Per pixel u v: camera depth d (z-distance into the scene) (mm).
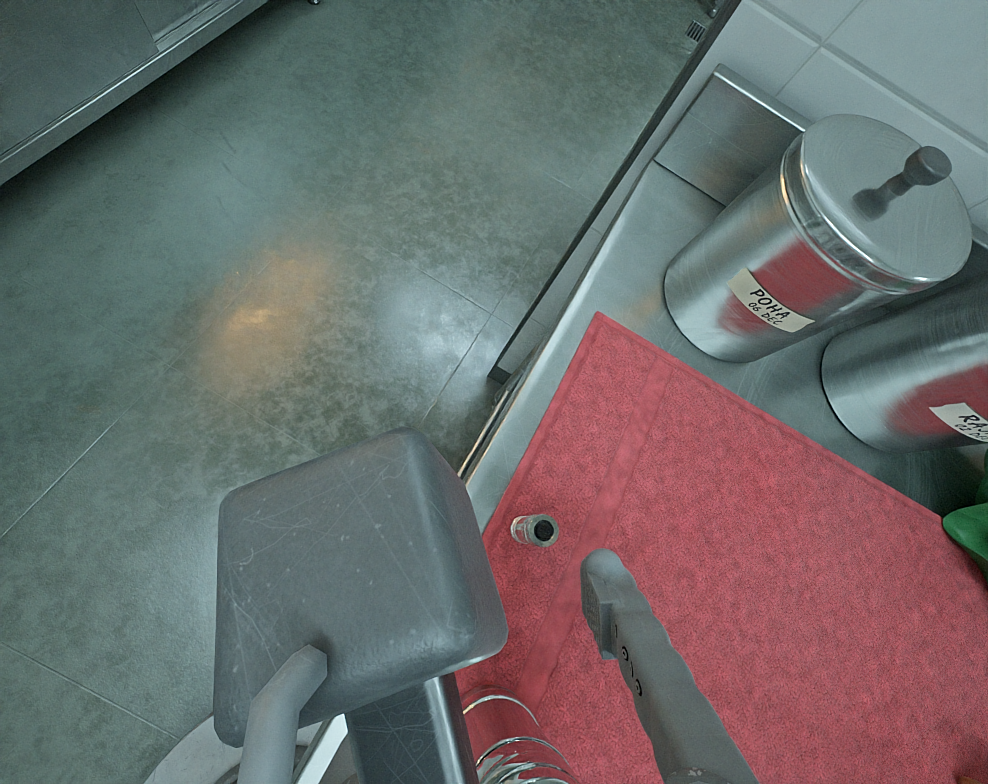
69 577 930
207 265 1193
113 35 1052
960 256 280
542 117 1640
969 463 442
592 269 409
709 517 356
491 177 1501
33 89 976
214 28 1247
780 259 299
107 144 1233
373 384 1197
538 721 285
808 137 284
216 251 1210
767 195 301
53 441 995
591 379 370
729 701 316
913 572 384
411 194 1408
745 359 398
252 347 1154
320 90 1451
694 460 369
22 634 888
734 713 314
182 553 985
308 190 1330
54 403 1018
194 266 1184
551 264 1447
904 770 329
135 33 1089
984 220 399
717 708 313
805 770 313
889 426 385
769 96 386
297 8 1534
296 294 1224
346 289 1261
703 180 462
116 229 1168
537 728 236
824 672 338
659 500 351
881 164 287
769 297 321
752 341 366
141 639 925
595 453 350
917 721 343
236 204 1264
